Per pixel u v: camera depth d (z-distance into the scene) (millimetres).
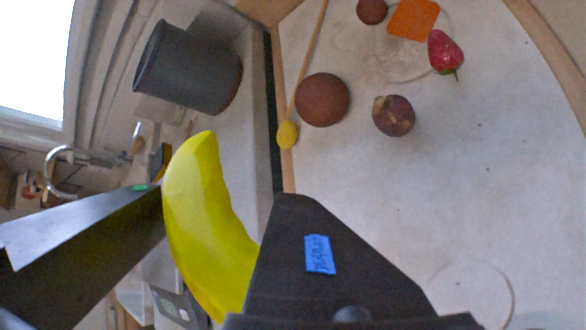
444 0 220
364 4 264
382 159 254
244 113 393
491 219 165
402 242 220
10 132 683
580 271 101
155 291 453
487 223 167
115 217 71
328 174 302
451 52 183
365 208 258
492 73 180
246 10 424
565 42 126
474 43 194
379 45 280
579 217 111
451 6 214
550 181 133
